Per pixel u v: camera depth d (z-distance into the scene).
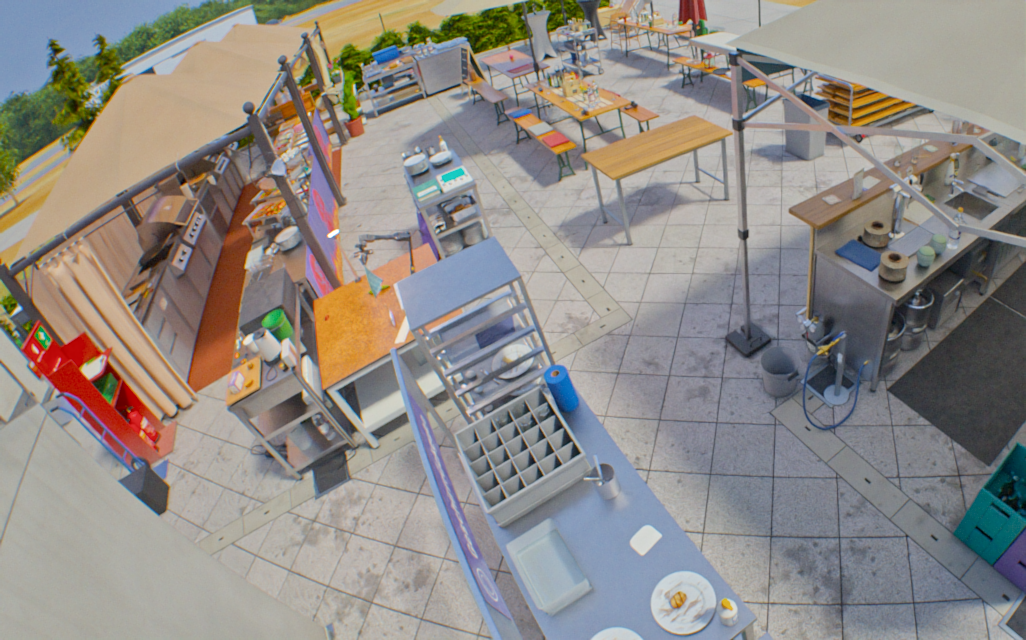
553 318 4.309
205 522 2.557
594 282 4.669
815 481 3.085
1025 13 1.826
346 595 2.378
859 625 2.387
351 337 3.141
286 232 3.854
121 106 2.684
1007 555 2.403
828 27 2.331
